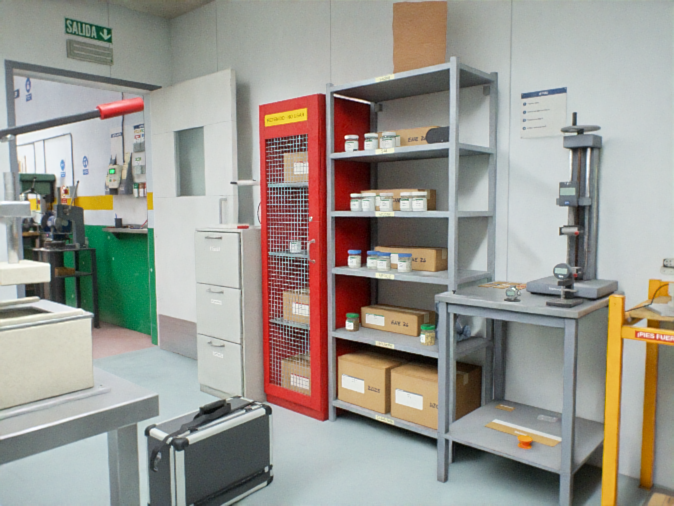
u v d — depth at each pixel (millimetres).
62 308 976
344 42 3243
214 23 4069
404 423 2636
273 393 3197
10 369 833
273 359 3284
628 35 2232
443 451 2285
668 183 2173
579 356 2451
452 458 2473
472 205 2755
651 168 2209
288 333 3365
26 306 1005
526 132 2540
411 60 2635
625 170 2274
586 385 2439
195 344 4157
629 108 2248
